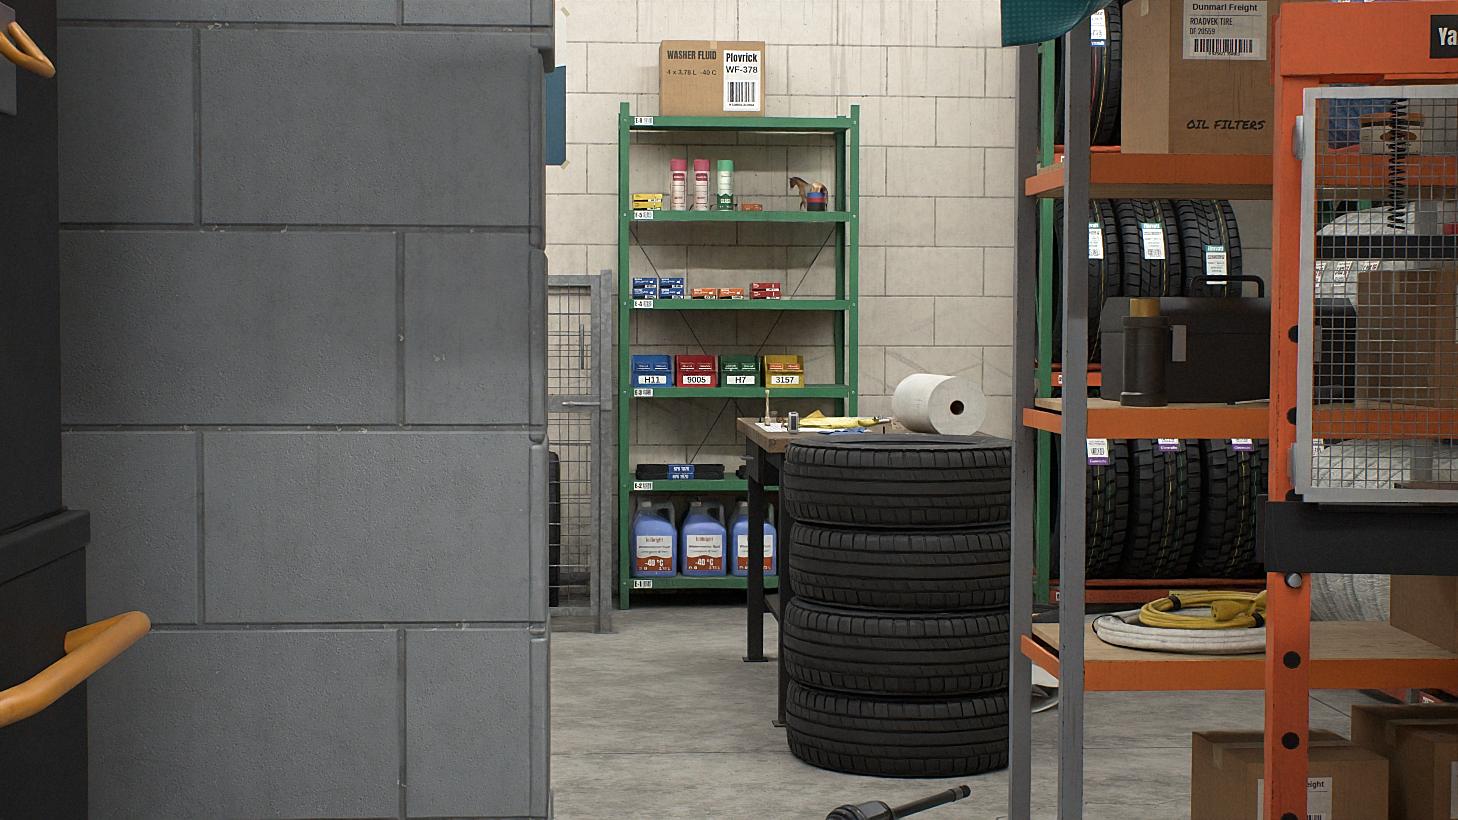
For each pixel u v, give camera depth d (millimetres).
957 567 5146
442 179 2147
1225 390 3783
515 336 2159
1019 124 3947
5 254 1567
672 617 7944
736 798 4960
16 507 1597
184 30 2122
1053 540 8031
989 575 5195
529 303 2156
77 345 2129
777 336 8600
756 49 8163
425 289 2151
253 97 2130
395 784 2172
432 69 2141
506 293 2157
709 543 8212
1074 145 3538
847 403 8633
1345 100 6338
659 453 8588
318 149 2137
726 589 8633
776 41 8545
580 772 5236
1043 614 7509
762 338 8596
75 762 1754
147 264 2130
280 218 2137
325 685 2162
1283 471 2971
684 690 6391
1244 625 3686
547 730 2183
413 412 2156
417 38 2139
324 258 2142
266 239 2137
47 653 1662
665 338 8568
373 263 2146
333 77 2134
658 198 8104
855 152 8122
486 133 2148
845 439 5612
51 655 1674
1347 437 3594
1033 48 3942
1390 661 3618
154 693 2150
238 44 2126
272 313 2141
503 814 2181
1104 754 5476
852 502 5169
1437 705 4000
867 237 8607
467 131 2146
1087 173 3542
